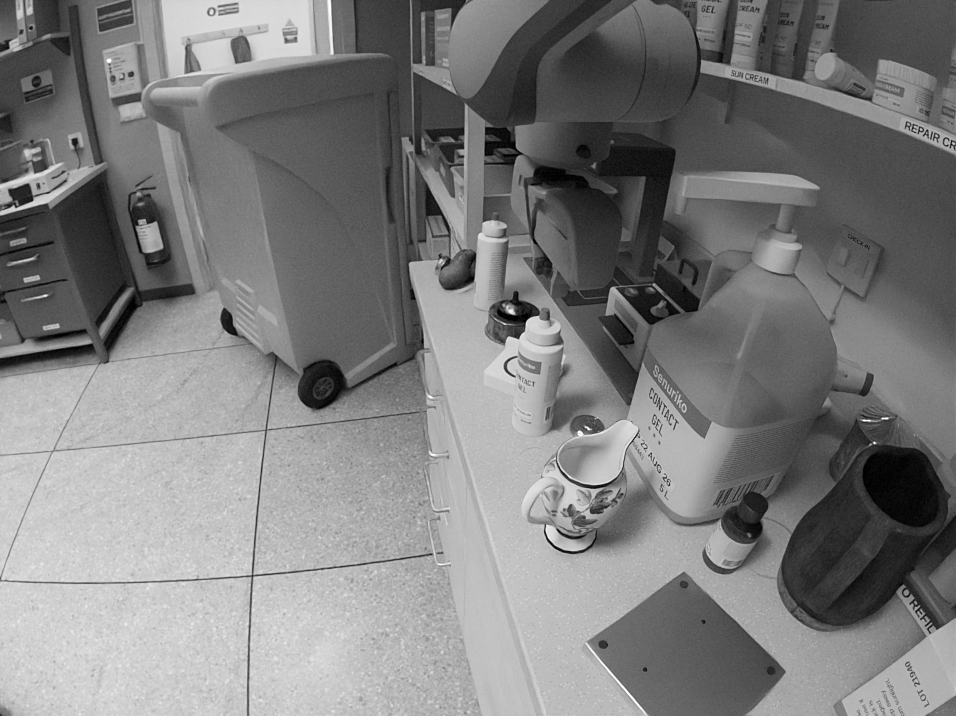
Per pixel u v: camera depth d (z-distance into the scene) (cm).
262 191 148.0
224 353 234.7
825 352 41.8
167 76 214.7
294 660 119.2
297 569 143.0
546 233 47.9
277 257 162.7
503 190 139.9
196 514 157.0
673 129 105.4
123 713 98.5
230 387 213.6
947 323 49.4
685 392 47.5
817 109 65.0
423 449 186.4
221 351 236.1
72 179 200.8
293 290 173.2
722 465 46.5
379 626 129.4
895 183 54.1
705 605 43.4
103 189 228.8
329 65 140.3
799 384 41.9
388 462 180.7
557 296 51.9
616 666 39.1
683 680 37.4
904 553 32.1
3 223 173.0
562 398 71.9
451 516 107.8
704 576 47.9
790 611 42.9
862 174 59.6
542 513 55.5
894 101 35.6
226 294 218.3
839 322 69.3
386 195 181.0
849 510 36.1
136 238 246.1
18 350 211.4
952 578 36.9
